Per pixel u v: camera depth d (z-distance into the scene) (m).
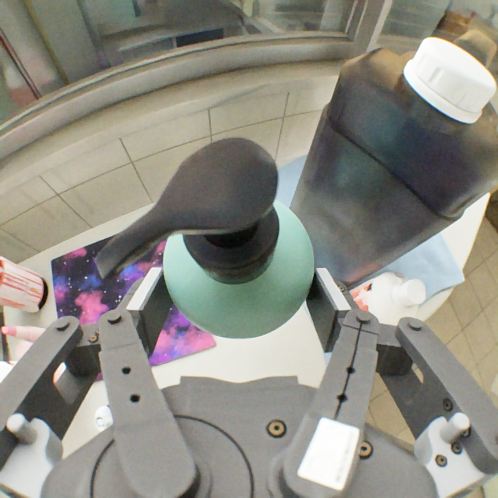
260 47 0.338
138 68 0.310
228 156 0.057
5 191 0.299
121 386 0.051
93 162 0.373
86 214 0.476
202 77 0.359
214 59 0.332
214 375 0.300
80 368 0.077
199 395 0.057
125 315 0.083
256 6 0.458
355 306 0.098
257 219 0.053
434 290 0.344
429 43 0.083
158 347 0.305
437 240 0.375
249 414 0.052
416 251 0.367
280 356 0.311
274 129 0.490
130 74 0.304
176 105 0.332
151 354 0.302
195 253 0.074
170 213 0.052
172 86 0.349
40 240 0.466
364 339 0.073
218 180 0.056
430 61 0.085
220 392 0.058
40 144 0.306
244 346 0.314
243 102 0.396
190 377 0.063
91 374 0.080
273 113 0.446
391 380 0.079
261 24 0.468
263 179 0.054
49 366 0.059
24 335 0.255
